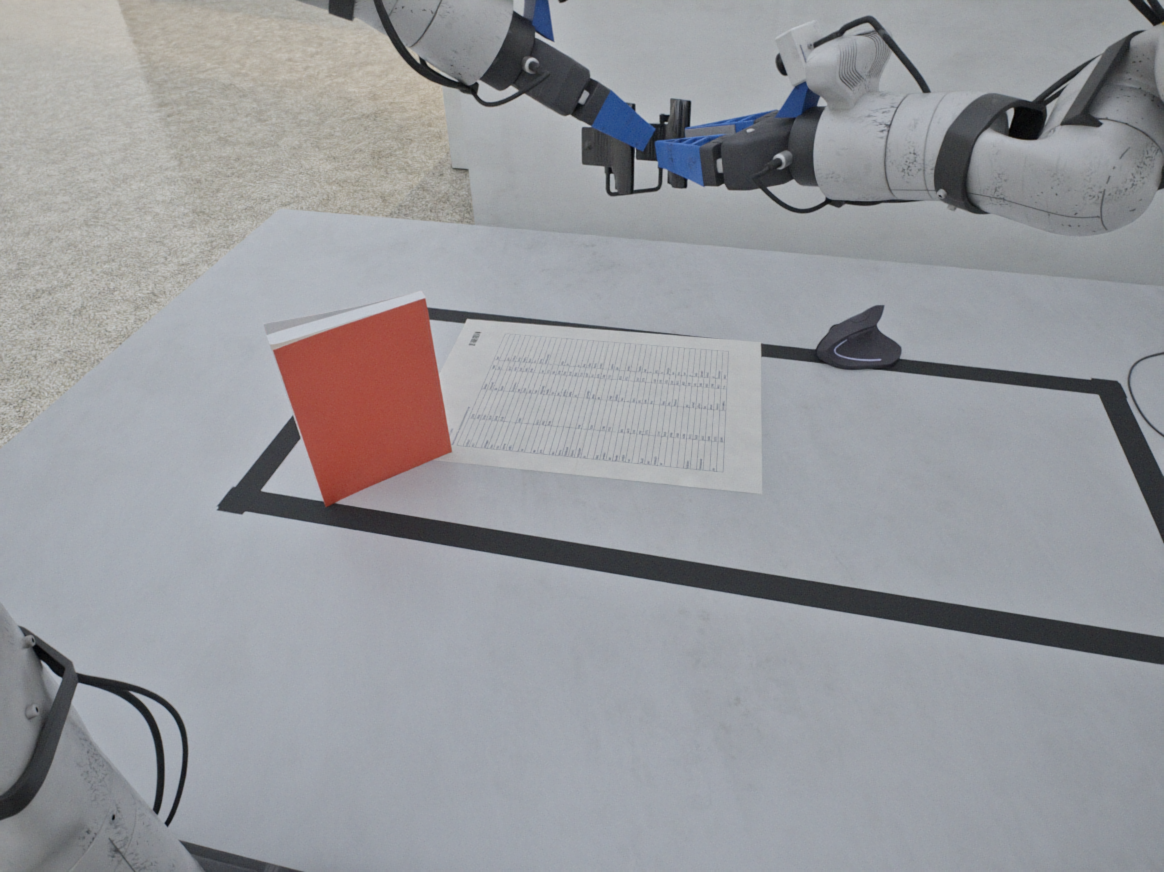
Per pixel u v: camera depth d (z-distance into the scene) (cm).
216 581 78.1
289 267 126.9
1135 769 62.0
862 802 60.6
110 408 99.6
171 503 86.5
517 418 96.7
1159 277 129.5
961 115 48.6
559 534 82.2
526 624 73.7
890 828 59.0
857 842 58.3
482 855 58.1
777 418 95.9
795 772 62.5
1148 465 88.5
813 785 61.6
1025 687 67.8
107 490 88.3
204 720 66.7
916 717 65.8
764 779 62.1
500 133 139.4
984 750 63.5
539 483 88.0
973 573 77.3
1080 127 43.7
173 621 74.5
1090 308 113.8
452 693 68.3
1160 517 82.5
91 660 71.3
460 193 367.3
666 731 65.3
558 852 58.2
